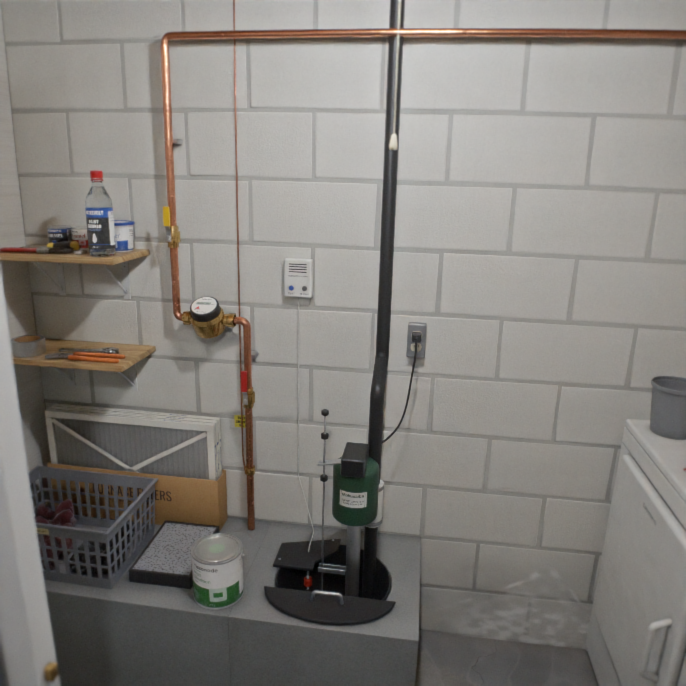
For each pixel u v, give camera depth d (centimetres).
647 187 165.6
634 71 158.3
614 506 179.0
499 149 168.8
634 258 171.4
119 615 172.3
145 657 175.3
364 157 174.8
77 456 209.5
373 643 161.5
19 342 184.3
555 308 178.5
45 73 181.9
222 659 171.0
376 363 182.6
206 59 173.9
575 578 201.9
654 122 160.8
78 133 185.5
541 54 160.5
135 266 194.8
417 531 205.9
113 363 181.5
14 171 190.7
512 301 179.8
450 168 172.2
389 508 205.1
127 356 188.8
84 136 185.5
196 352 199.9
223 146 180.0
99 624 174.4
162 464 205.0
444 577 209.3
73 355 183.1
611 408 184.1
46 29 178.2
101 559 179.1
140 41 175.3
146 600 171.6
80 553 183.9
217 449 202.0
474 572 207.1
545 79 162.1
